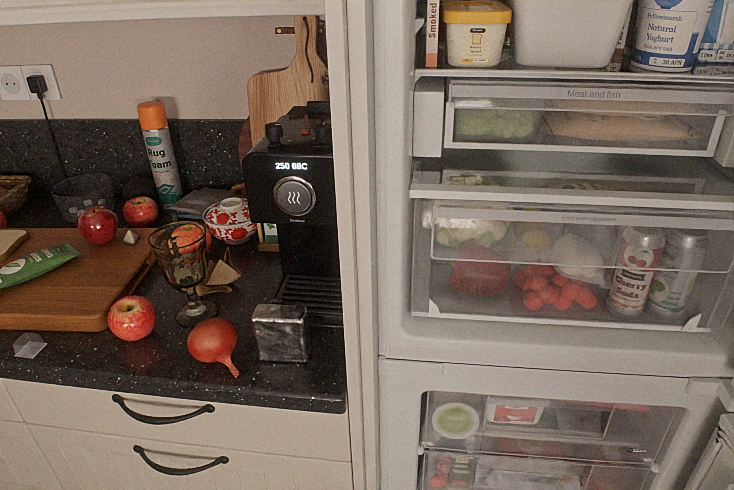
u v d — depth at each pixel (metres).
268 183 0.709
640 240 0.691
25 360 0.785
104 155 1.253
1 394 0.853
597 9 0.615
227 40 1.086
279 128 0.712
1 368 0.783
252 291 0.933
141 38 1.107
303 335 0.741
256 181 0.710
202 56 1.111
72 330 0.839
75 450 0.908
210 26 1.075
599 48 0.643
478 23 0.634
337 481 0.844
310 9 0.686
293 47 1.076
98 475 0.941
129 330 0.787
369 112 0.549
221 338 0.739
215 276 0.908
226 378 0.747
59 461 0.937
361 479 0.833
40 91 1.167
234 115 1.172
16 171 1.313
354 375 0.710
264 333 0.744
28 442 0.919
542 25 0.637
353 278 0.625
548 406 1.085
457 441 0.979
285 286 0.884
